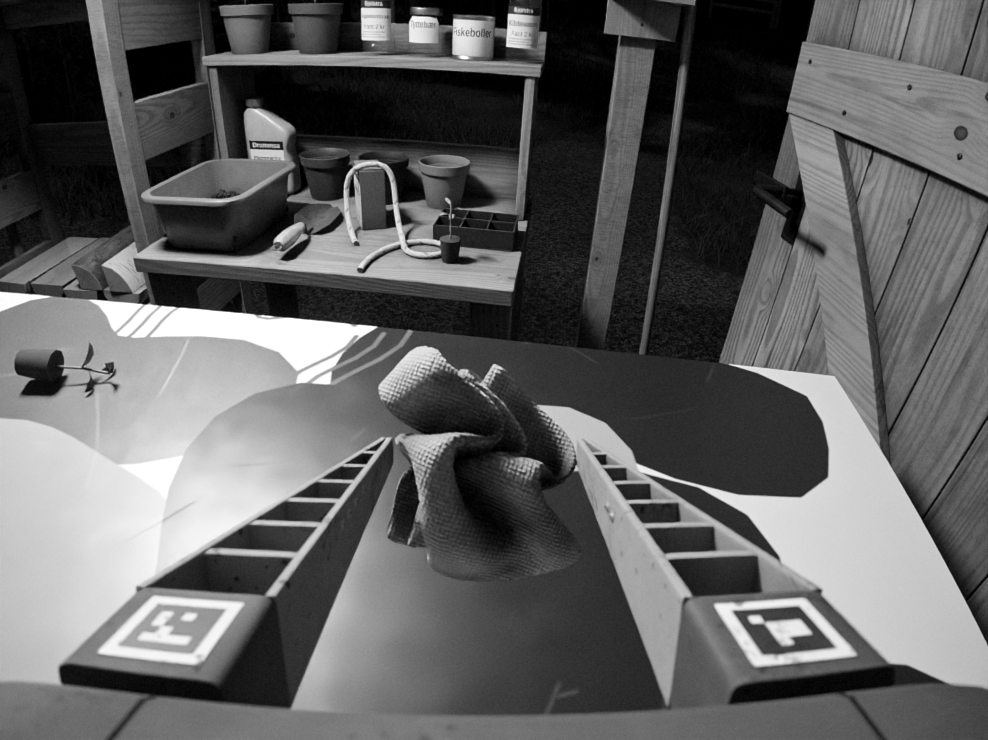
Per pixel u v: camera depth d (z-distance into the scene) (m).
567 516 0.476
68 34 4.862
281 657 0.092
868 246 0.781
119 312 0.712
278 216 1.156
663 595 0.102
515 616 0.395
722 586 0.109
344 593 0.401
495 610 0.398
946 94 0.591
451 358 0.665
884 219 0.744
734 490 0.510
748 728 0.058
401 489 0.218
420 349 0.213
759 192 0.885
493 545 0.203
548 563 0.214
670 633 0.097
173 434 0.526
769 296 1.041
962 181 0.586
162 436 0.523
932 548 0.455
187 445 0.515
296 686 0.098
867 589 0.420
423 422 0.207
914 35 0.645
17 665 0.322
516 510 0.202
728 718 0.059
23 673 0.318
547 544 0.204
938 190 0.645
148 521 0.438
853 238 0.788
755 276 1.084
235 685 0.073
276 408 0.570
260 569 0.107
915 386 0.703
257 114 1.225
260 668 0.082
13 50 1.265
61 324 0.679
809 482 0.523
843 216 0.805
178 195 1.067
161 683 0.069
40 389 0.567
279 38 1.212
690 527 0.124
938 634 0.383
